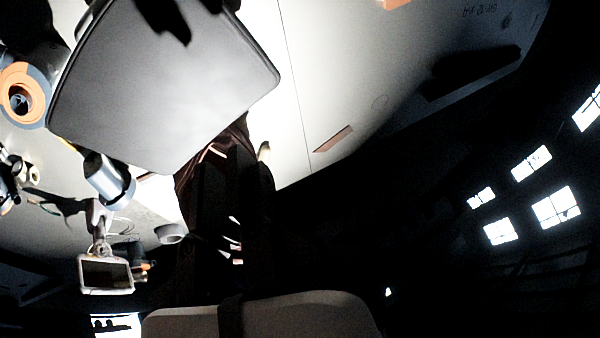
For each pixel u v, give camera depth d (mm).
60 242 460
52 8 101
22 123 116
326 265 67
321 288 14915
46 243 414
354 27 389
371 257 62
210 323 53
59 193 337
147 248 814
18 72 77
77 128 97
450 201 16021
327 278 63
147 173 469
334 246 68
